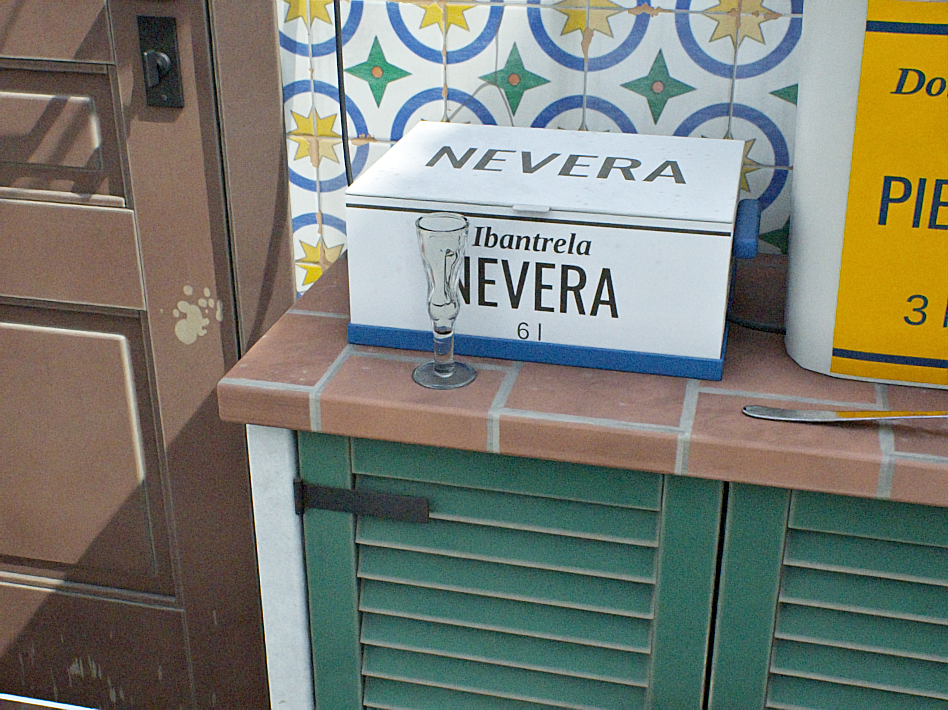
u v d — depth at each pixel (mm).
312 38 1245
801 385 959
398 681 1099
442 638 1062
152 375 1480
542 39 1191
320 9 1230
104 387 1508
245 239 1355
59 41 1322
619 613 1002
